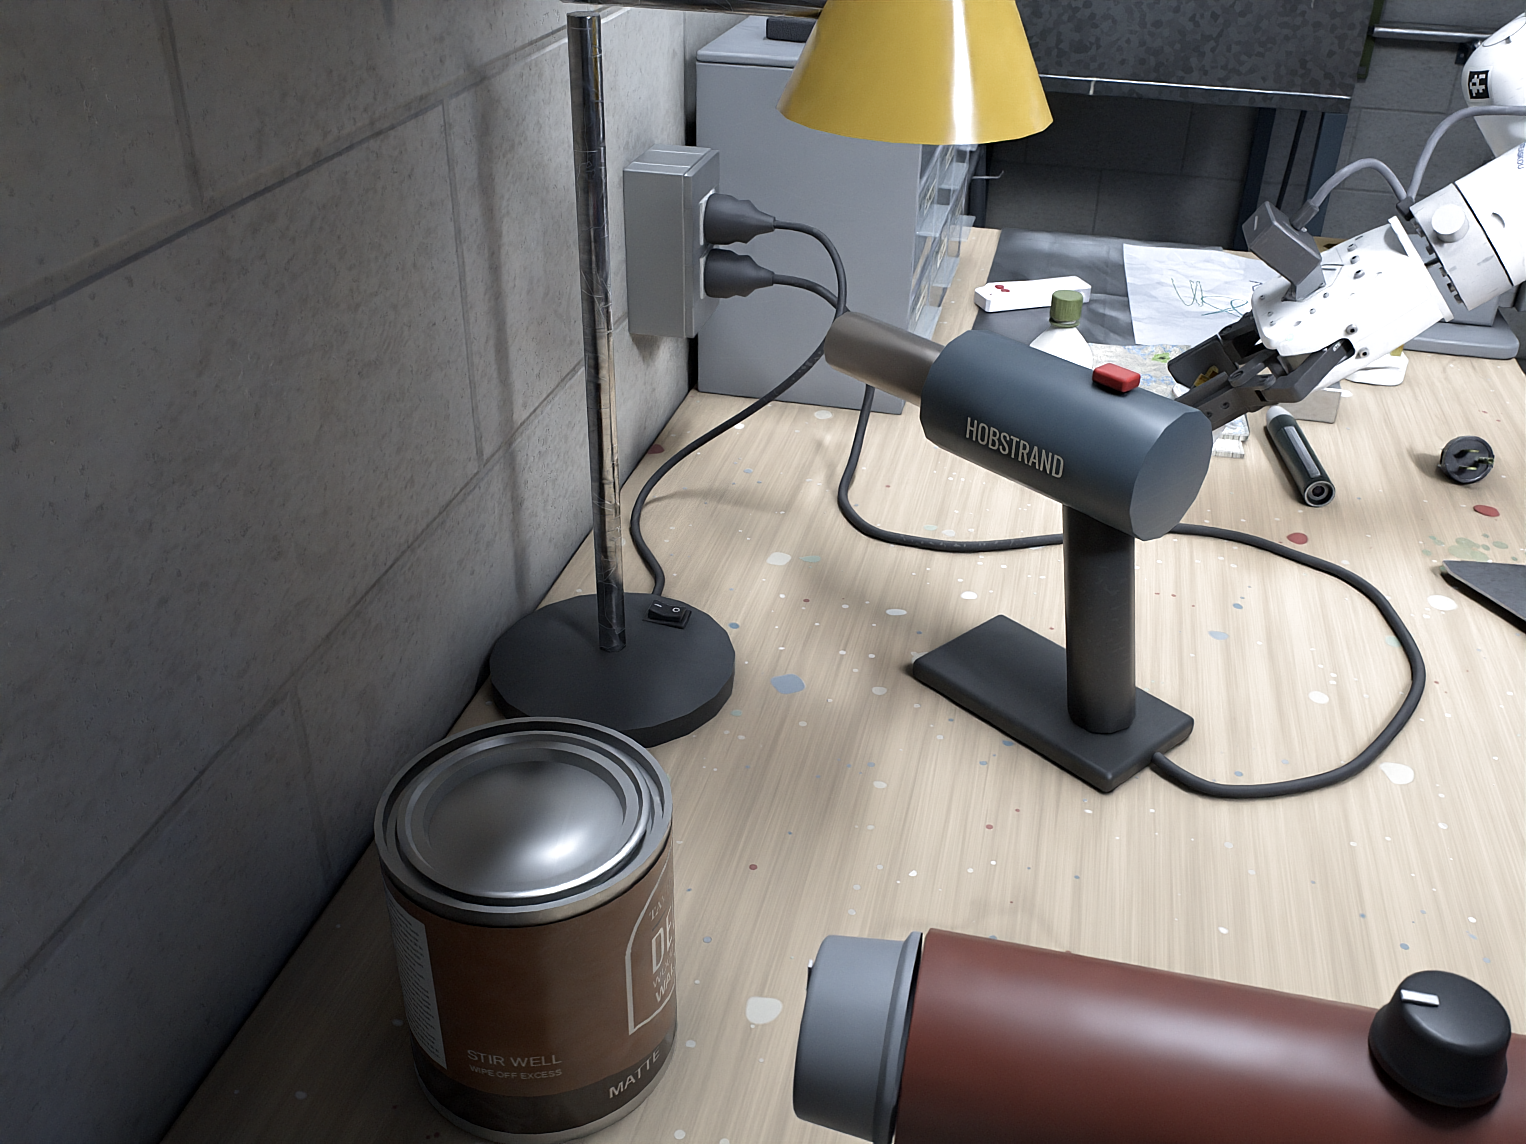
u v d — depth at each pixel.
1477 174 0.835
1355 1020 0.274
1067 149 3.639
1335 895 0.653
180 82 0.463
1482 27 3.274
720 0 0.587
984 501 0.987
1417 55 3.337
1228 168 3.569
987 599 0.874
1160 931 0.632
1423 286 0.834
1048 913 0.640
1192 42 2.429
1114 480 0.647
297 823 0.610
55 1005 0.464
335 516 0.606
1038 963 0.285
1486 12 3.257
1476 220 0.847
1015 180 3.711
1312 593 0.888
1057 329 0.984
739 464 1.030
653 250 0.941
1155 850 0.678
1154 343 1.249
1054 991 0.277
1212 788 0.709
